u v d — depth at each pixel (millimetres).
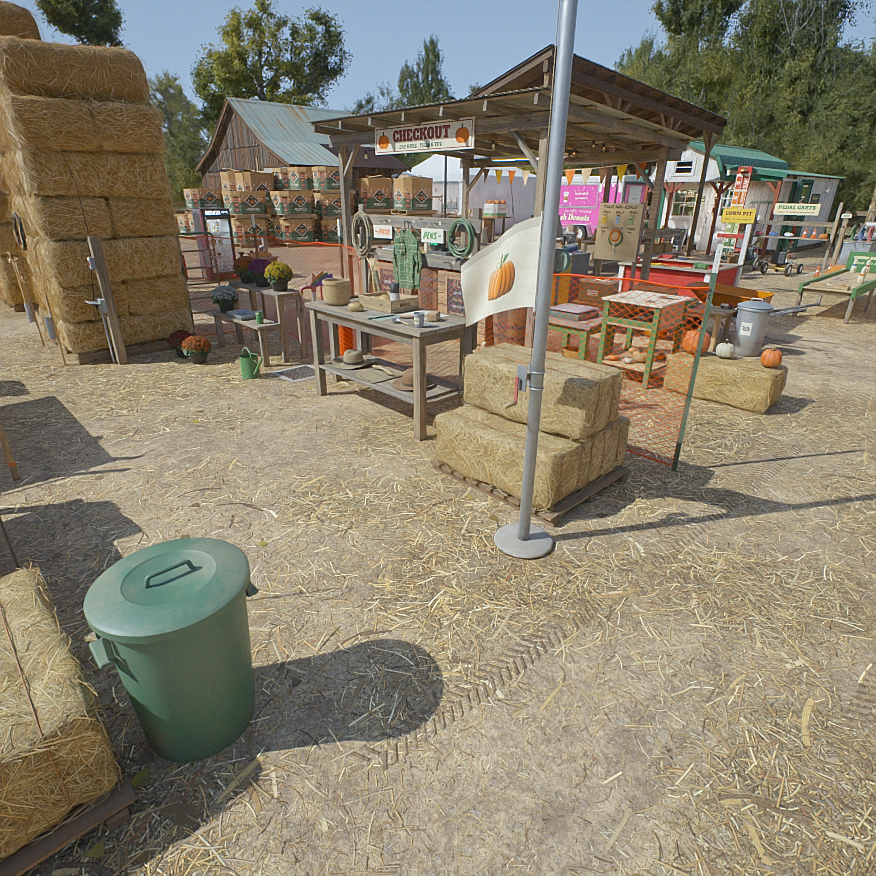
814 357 6326
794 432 4330
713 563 2789
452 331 4055
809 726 1937
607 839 1595
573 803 1688
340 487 3485
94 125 5259
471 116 5983
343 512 3213
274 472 3666
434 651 2244
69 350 6279
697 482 3571
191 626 1544
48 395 5017
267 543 2926
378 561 2789
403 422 4474
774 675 2142
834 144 22953
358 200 19320
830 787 1738
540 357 2494
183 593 1639
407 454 3929
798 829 1623
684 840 1593
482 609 2472
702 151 16216
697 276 9462
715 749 1855
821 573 2720
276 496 3378
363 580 2652
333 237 19066
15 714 1489
